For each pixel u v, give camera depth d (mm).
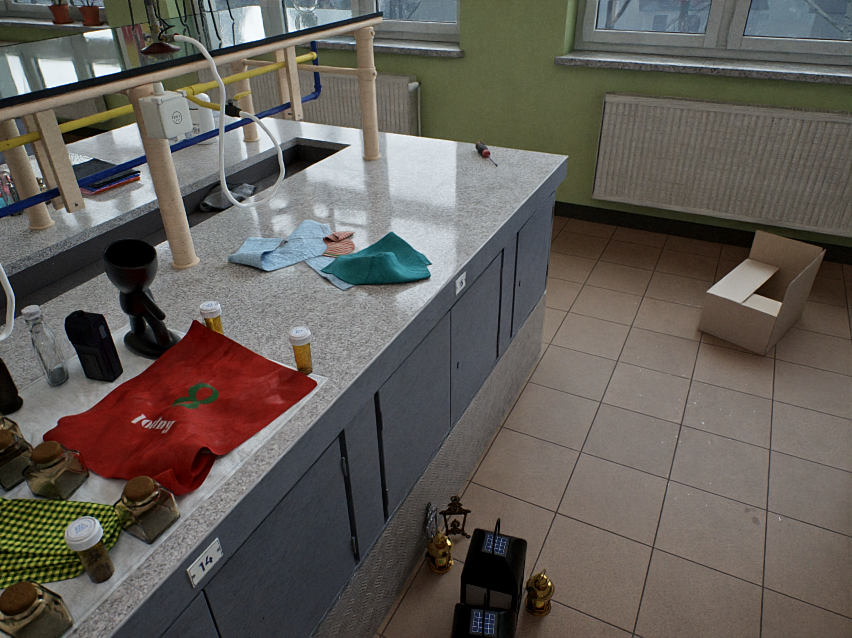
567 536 1910
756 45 3229
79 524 782
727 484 2072
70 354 1260
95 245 1822
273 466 990
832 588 1745
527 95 3698
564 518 1968
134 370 1208
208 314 1220
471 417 2000
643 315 2965
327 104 4226
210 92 4640
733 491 2046
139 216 1937
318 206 1899
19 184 1723
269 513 1064
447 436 1836
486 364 2016
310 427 1065
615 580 1780
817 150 3062
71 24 5132
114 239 1875
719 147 3249
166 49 1496
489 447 2241
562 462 2171
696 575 1788
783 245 2866
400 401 1453
